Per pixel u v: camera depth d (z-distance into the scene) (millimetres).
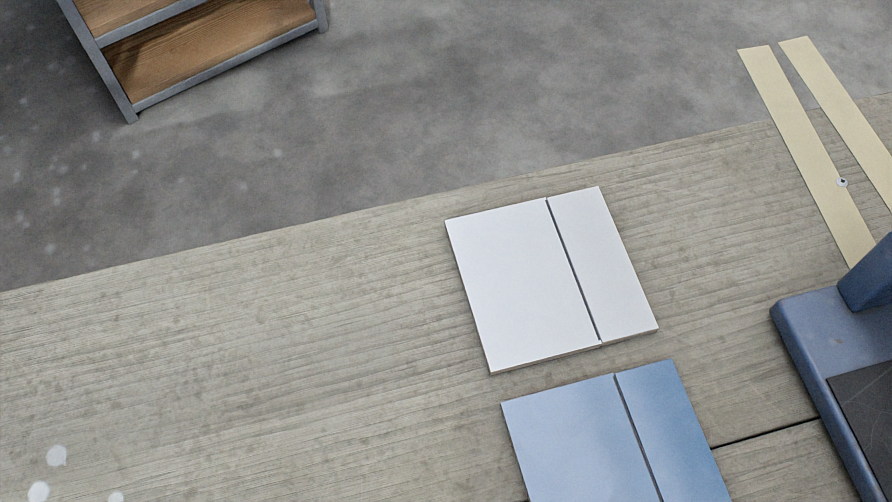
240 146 1550
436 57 1662
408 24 1708
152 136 1562
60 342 432
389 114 1589
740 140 499
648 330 429
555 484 389
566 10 1729
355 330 436
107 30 1379
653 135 1562
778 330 430
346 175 1516
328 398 417
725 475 397
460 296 446
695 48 1675
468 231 460
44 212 1477
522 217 464
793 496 392
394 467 399
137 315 440
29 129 1571
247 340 433
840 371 403
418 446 405
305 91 1619
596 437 401
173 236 1450
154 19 1413
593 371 424
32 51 1674
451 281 450
